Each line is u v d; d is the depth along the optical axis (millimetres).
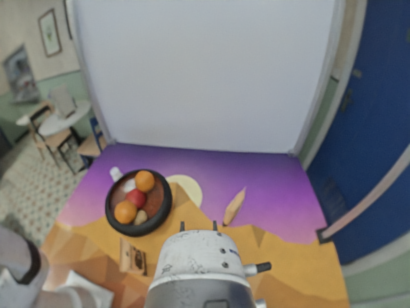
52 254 259
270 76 518
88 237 355
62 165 1489
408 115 328
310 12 360
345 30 732
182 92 589
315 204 471
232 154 726
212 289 54
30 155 1529
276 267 317
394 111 419
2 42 888
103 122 701
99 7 392
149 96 610
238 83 548
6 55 1038
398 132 393
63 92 1017
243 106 602
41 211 914
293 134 657
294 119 610
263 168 648
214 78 546
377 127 546
